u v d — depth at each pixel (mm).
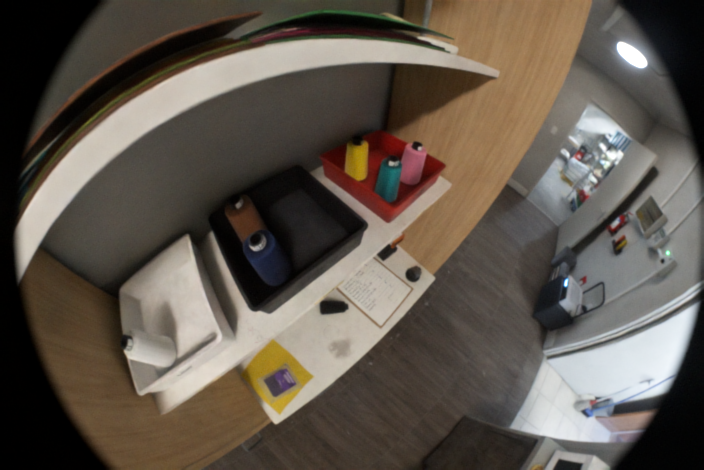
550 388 1037
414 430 1008
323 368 613
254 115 311
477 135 398
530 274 1863
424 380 1266
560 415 800
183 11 88
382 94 508
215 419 262
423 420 1058
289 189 459
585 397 806
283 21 100
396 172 393
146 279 260
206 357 217
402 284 826
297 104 361
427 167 525
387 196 443
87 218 125
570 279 1259
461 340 1460
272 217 422
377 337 696
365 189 403
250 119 310
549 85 201
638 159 649
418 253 861
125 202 189
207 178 316
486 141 388
